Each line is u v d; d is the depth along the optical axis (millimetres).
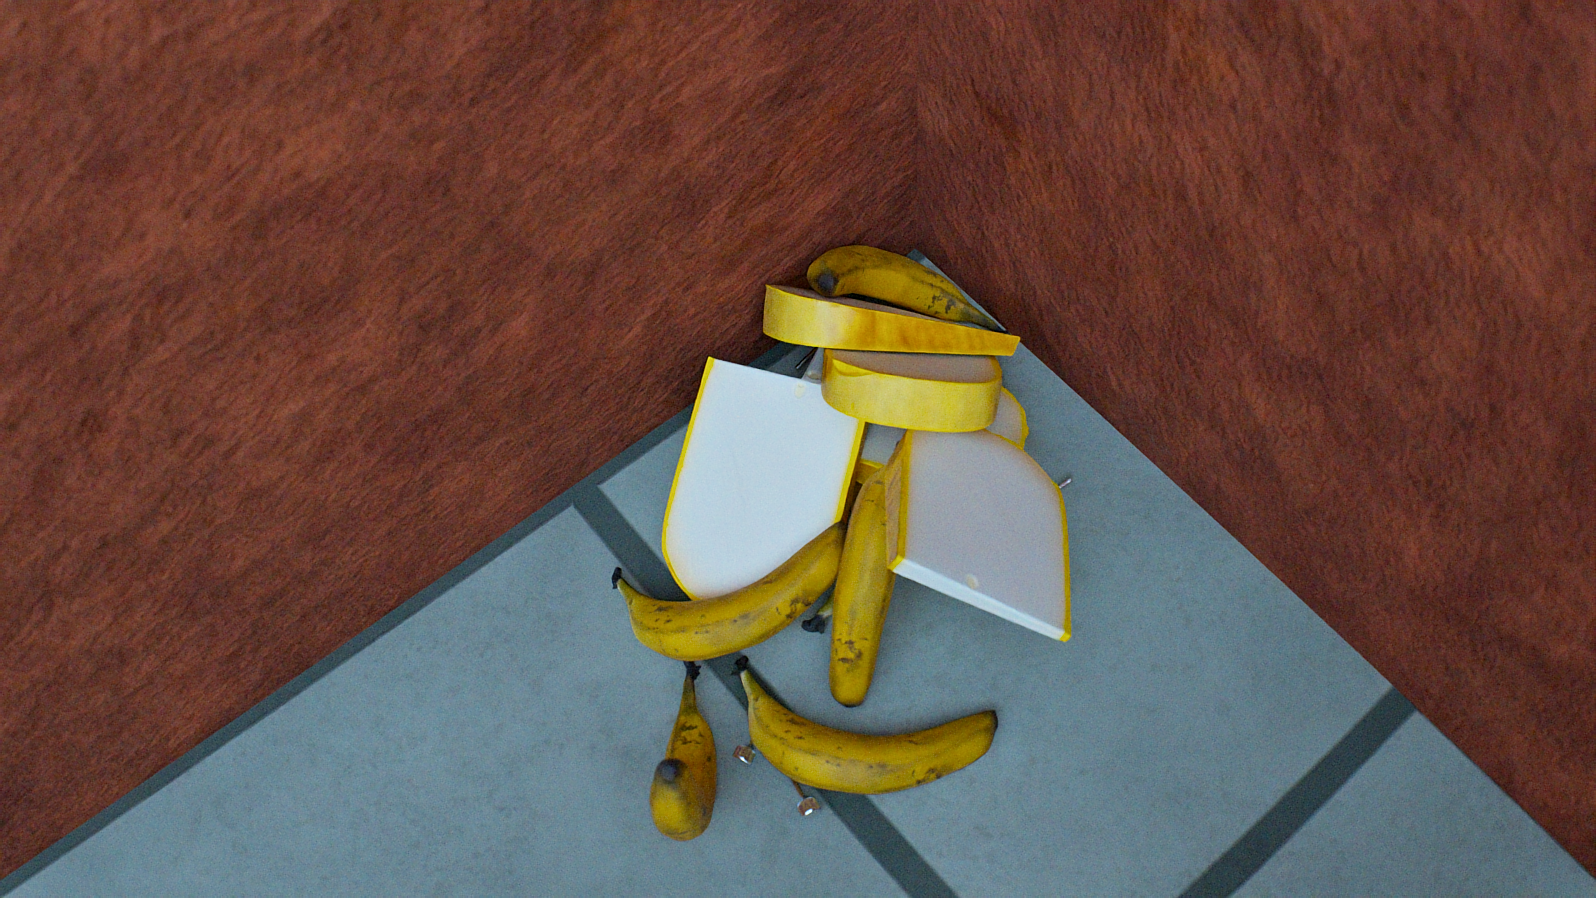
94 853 829
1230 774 831
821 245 980
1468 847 790
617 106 763
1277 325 763
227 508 756
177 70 569
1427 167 608
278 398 731
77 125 551
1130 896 794
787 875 814
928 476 826
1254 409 823
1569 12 500
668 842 828
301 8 592
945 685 876
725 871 817
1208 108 712
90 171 569
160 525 728
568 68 721
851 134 920
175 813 845
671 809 728
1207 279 793
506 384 852
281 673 884
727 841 827
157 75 563
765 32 802
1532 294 594
